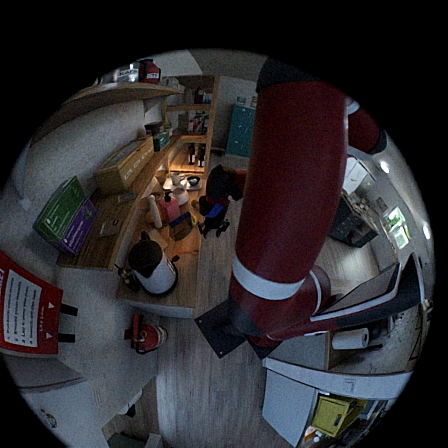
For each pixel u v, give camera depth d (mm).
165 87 139
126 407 640
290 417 563
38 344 100
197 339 1341
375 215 2099
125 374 567
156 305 619
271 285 145
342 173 53
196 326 1390
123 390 494
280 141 61
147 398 1008
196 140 766
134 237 684
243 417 1000
